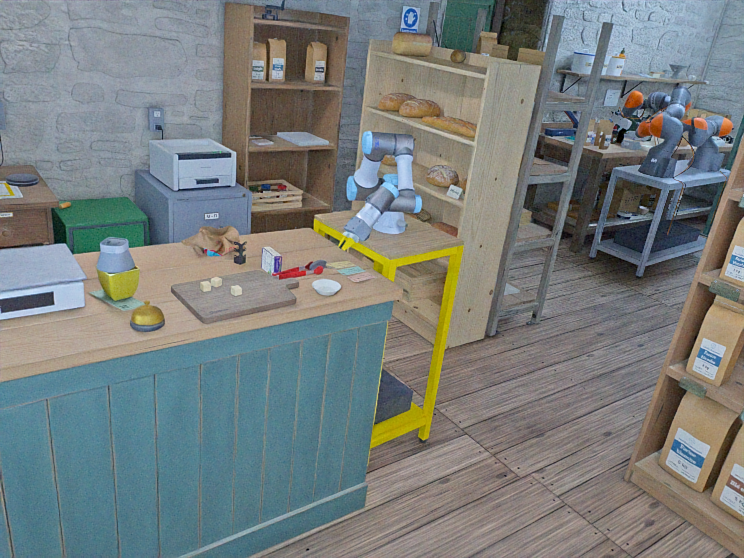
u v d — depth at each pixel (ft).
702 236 20.808
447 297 8.164
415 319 12.200
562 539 7.708
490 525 7.783
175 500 6.075
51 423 5.018
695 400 8.184
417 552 7.260
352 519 7.614
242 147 12.045
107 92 11.233
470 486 8.389
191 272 6.369
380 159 7.163
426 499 8.071
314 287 6.252
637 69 19.928
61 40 10.519
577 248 17.627
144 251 6.717
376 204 6.533
